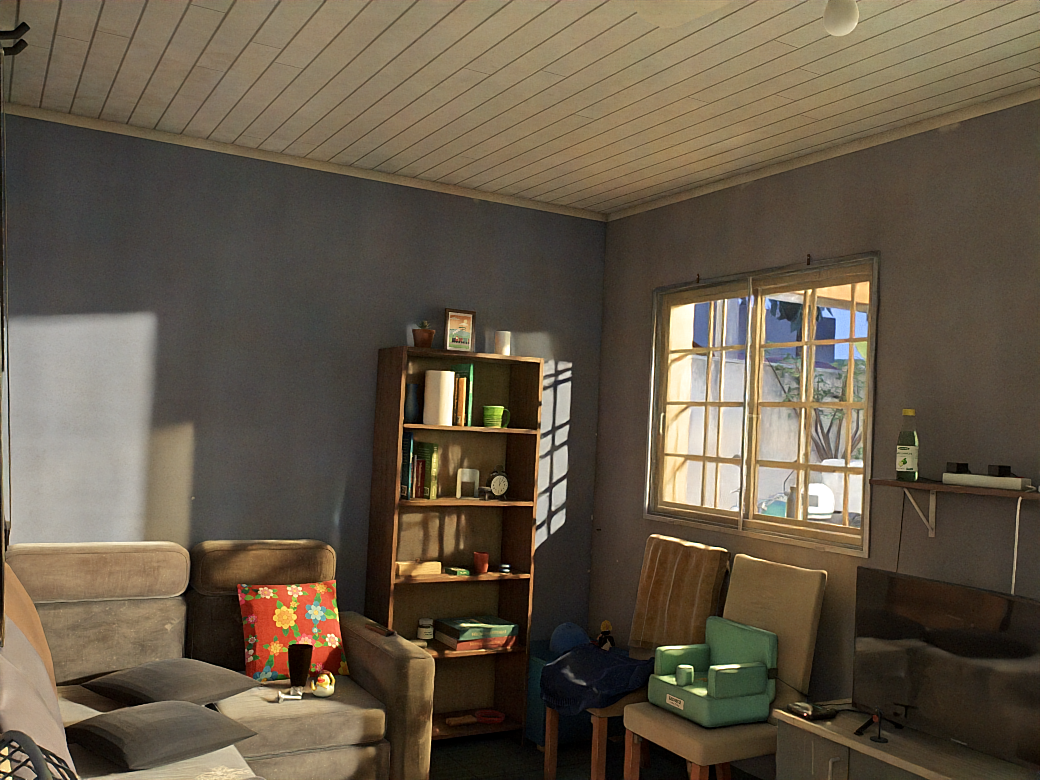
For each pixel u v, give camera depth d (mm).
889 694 2767
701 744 2993
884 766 2624
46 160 3515
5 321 3445
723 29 2535
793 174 3660
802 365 3552
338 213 4068
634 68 2838
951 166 3056
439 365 4287
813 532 3456
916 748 2665
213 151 3812
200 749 2616
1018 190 2851
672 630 3757
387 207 4178
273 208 3930
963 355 2978
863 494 3272
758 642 3235
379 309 4157
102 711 3023
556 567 4597
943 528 3002
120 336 3636
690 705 3134
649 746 4211
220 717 2747
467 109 3282
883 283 3261
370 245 4138
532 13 2495
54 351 3523
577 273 4668
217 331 3815
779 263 3697
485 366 4403
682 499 4107
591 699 3461
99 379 3599
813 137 3399
